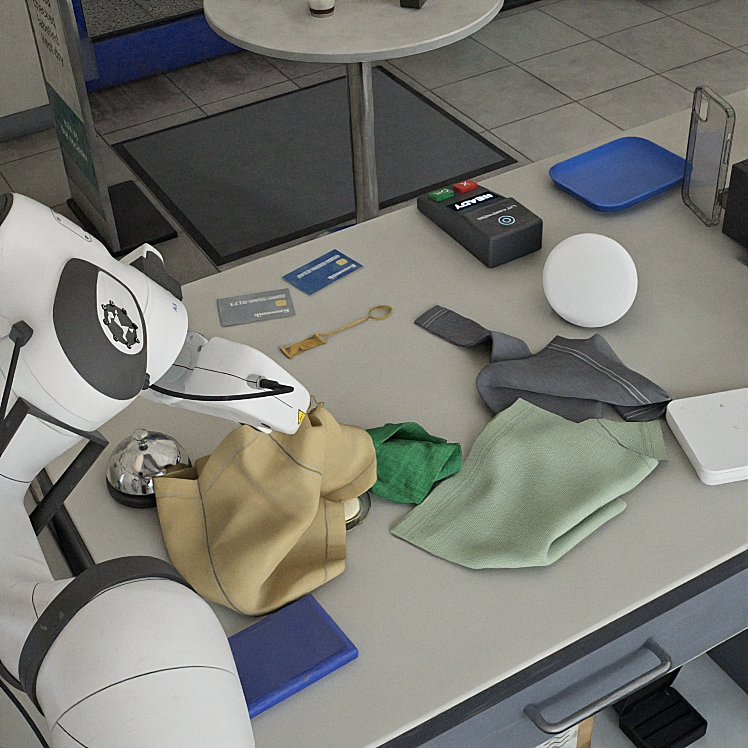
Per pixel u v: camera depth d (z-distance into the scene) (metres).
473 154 3.524
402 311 1.395
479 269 1.454
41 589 0.718
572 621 1.035
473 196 1.521
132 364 0.810
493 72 3.950
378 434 1.164
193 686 0.651
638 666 1.154
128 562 0.702
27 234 0.820
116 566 0.695
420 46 2.402
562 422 1.209
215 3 2.604
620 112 3.693
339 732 0.960
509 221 1.449
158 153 3.620
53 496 0.844
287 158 3.558
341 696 0.986
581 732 1.419
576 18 4.254
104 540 1.135
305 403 0.954
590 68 3.940
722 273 1.424
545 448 1.173
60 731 0.652
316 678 0.995
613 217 1.530
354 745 0.950
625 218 1.527
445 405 1.263
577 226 1.518
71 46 2.817
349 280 1.449
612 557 1.089
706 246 1.469
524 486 1.150
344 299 1.419
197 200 3.395
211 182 3.470
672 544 1.097
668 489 1.152
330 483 1.148
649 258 1.455
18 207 0.826
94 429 0.831
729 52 3.984
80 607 0.677
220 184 3.458
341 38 2.431
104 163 3.598
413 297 1.416
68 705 0.651
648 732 1.445
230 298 1.428
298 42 2.425
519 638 1.023
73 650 0.664
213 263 3.151
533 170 1.631
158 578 0.704
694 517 1.122
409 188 3.391
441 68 3.992
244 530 1.081
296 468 1.051
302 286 1.440
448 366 1.313
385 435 1.163
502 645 1.018
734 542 1.096
